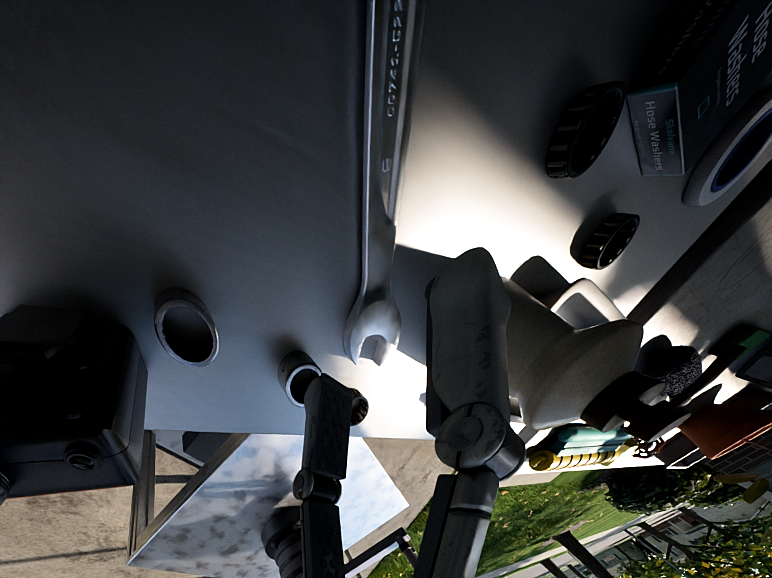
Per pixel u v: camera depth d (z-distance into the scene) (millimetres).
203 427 210
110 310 139
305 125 117
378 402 256
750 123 174
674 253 249
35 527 1105
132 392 118
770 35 132
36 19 83
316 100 113
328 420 85
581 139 157
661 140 159
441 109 128
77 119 97
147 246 127
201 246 134
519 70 128
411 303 194
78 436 84
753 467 2960
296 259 151
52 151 100
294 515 594
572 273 225
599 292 217
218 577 739
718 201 223
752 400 680
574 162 162
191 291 145
